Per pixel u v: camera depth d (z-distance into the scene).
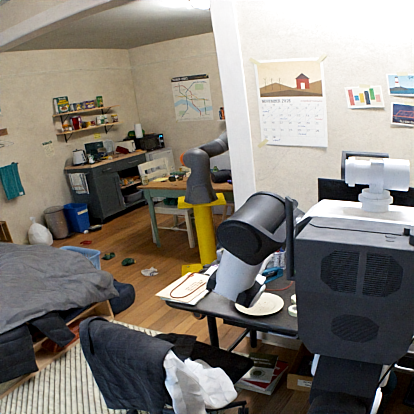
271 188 1.810
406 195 1.343
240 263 0.837
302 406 1.867
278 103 1.529
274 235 0.703
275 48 1.369
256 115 1.617
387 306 0.568
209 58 4.343
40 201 4.452
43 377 2.261
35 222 4.256
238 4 1.292
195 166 2.631
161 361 1.152
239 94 1.577
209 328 1.837
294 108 1.509
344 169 0.649
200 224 2.945
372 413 1.088
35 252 2.568
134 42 4.260
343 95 1.373
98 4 1.549
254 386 1.980
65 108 4.190
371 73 1.254
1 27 1.908
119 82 4.865
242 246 0.735
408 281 0.527
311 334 0.695
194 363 1.562
